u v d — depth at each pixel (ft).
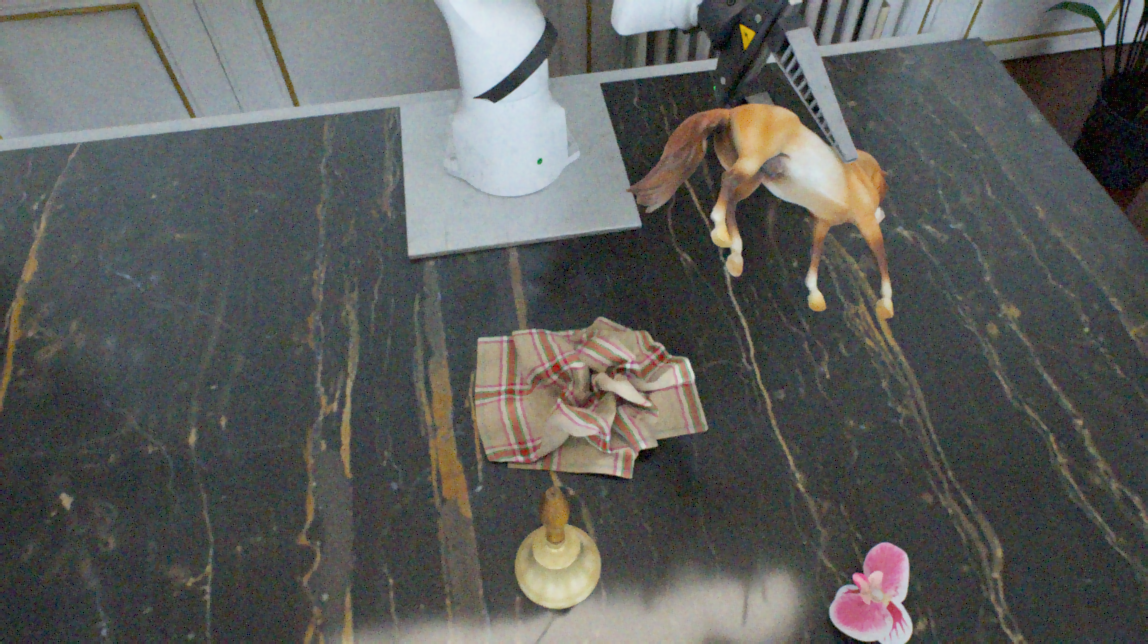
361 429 2.795
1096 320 3.026
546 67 3.141
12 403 2.886
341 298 3.154
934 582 2.440
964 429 2.755
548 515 2.103
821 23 6.683
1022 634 2.346
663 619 2.385
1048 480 2.636
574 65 7.093
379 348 3.004
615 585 2.449
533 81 3.082
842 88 3.897
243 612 2.421
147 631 2.393
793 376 2.897
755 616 2.387
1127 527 2.536
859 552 2.499
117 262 3.289
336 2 6.298
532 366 2.823
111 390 2.912
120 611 2.430
